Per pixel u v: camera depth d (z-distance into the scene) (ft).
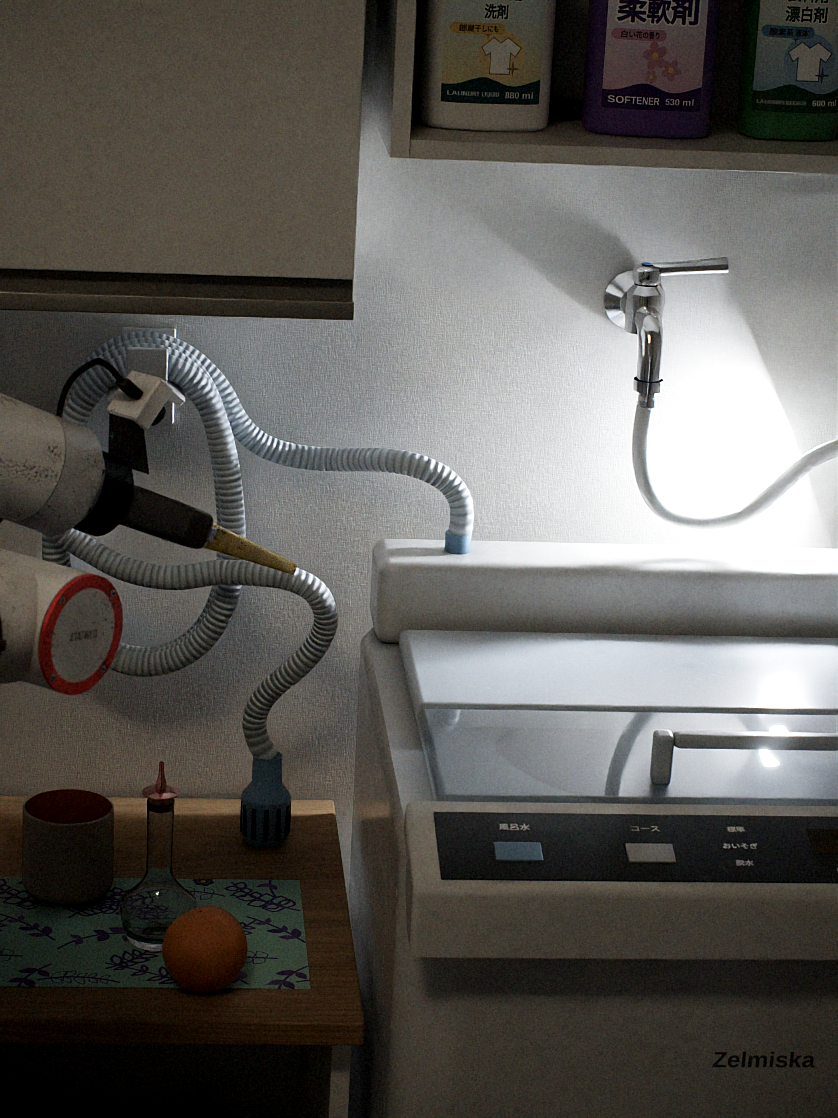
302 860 8.187
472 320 8.224
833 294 8.294
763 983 6.791
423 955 6.577
